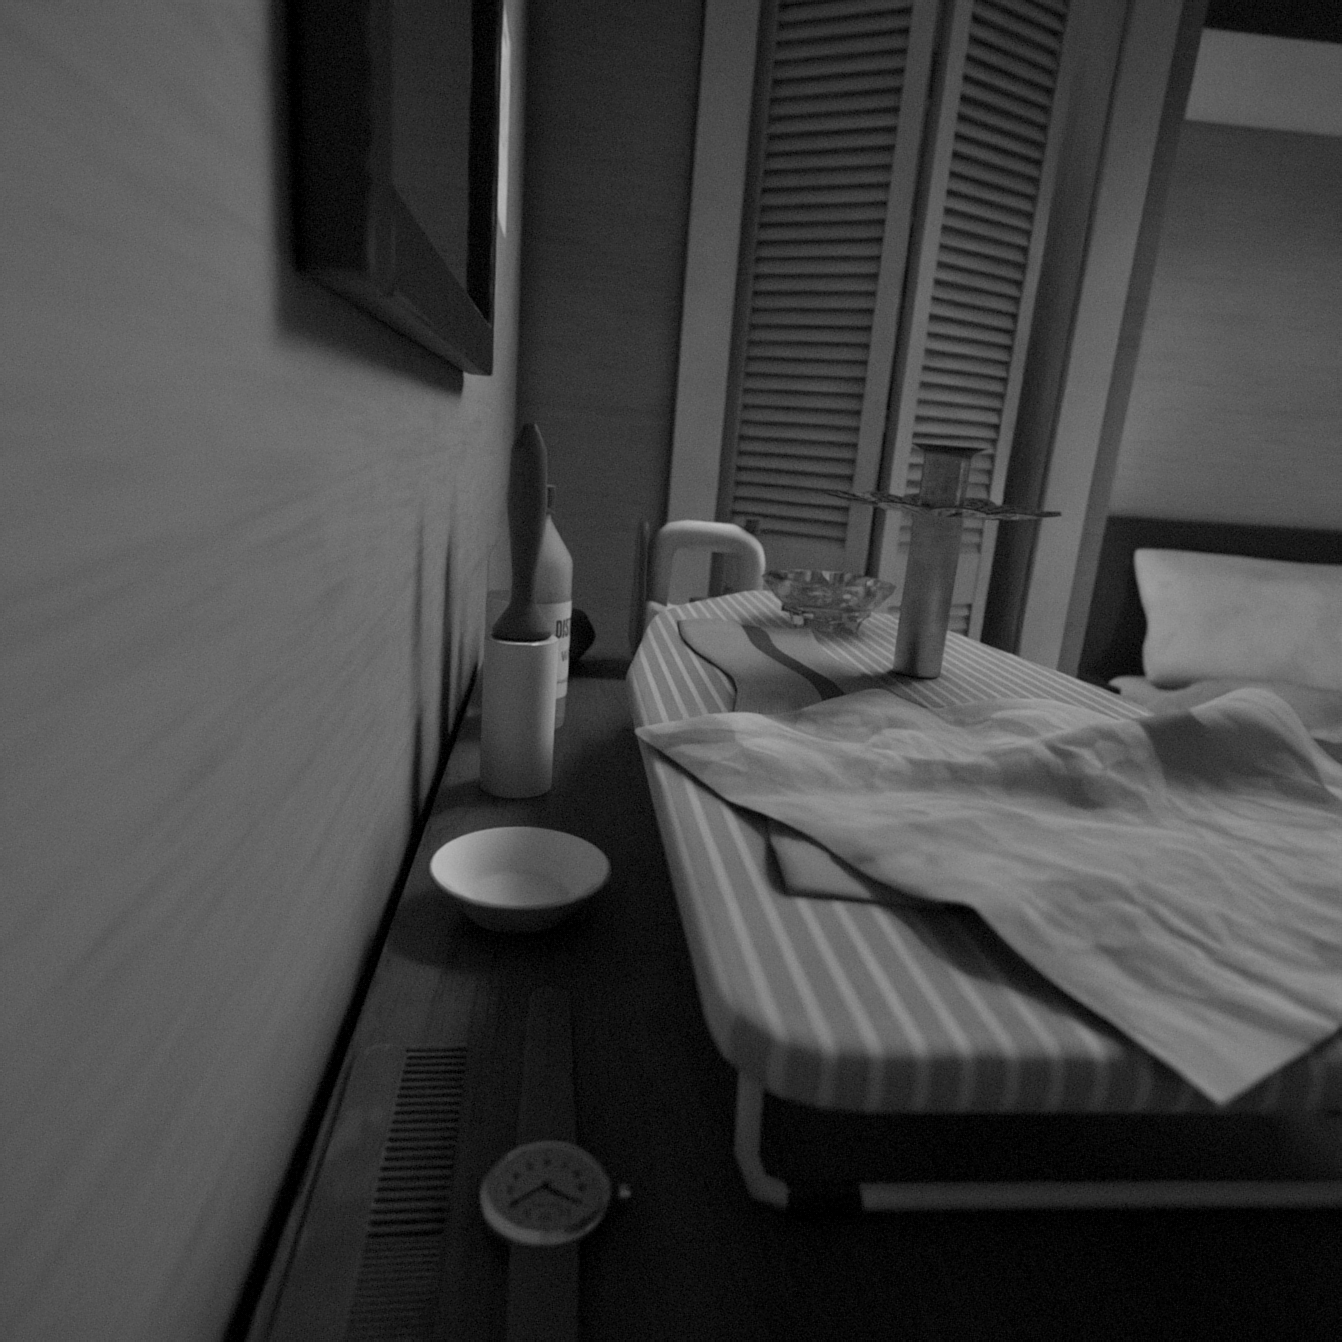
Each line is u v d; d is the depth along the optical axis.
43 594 0.150
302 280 0.287
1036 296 1.850
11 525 0.141
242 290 0.235
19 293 0.141
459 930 0.449
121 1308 0.195
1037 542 1.766
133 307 0.177
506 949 0.436
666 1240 0.286
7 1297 0.152
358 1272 0.264
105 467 0.169
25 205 0.141
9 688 0.142
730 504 1.736
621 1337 0.254
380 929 0.485
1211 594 2.830
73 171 0.154
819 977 0.237
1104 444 1.750
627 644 1.748
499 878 0.486
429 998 0.395
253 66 0.237
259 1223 0.293
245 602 0.248
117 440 0.173
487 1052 0.364
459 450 0.750
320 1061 0.364
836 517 1.661
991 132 1.563
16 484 0.142
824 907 0.274
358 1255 0.268
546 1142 0.306
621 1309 0.262
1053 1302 0.276
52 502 0.152
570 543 1.691
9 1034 0.148
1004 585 1.874
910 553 0.562
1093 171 1.637
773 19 1.552
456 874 0.471
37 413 0.147
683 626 0.663
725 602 0.790
